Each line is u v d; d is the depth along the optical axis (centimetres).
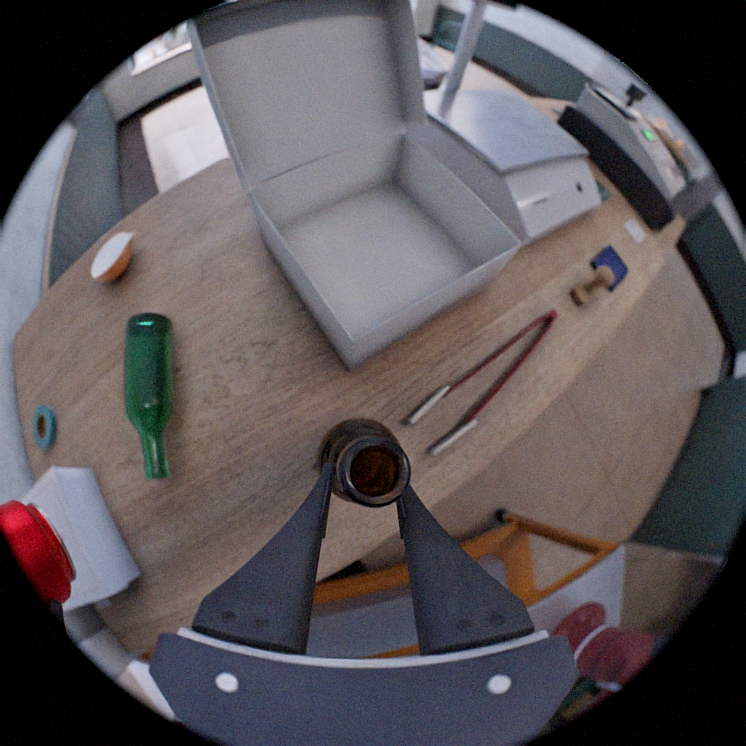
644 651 19.7
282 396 34.0
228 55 15.0
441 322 37.6
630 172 45.5
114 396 31.7
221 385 33.6
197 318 35.1
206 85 16.0
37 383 29.9
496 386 35.5
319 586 90.3
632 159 43.0
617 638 30.1
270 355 34.9
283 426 33.2
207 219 38.7
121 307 34.5
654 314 159.5
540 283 40.8
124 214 140.8
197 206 39.2
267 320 35.8
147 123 168.9
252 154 25.8
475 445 34.5
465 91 38.5
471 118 35.4
